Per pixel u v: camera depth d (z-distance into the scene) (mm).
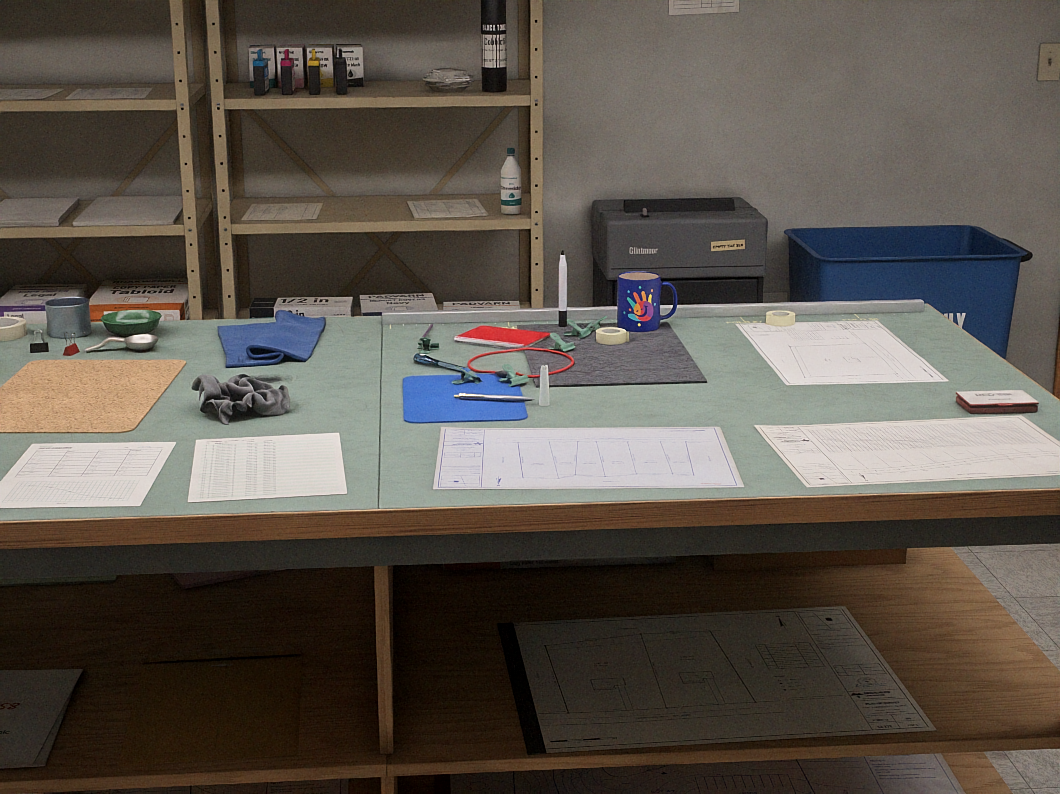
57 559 2242
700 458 2410
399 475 2345
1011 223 5324
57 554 2240
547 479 2324
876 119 5195
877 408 2649
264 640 2761
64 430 2547
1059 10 5144
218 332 3120
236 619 2843
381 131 5083
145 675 2631
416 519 2222
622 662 2672
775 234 5273
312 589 2967
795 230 5194
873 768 2942
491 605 2895
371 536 2224
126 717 2501
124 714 2511
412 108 5071
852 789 2873
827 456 2416
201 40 4962
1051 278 5387
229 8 4943
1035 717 2490
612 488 2288
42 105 4536
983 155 5254
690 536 2306
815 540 2323
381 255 5187
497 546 2287
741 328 3157
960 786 2882
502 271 5237
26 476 2345
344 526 2217
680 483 2305
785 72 5131
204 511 2208
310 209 4886
